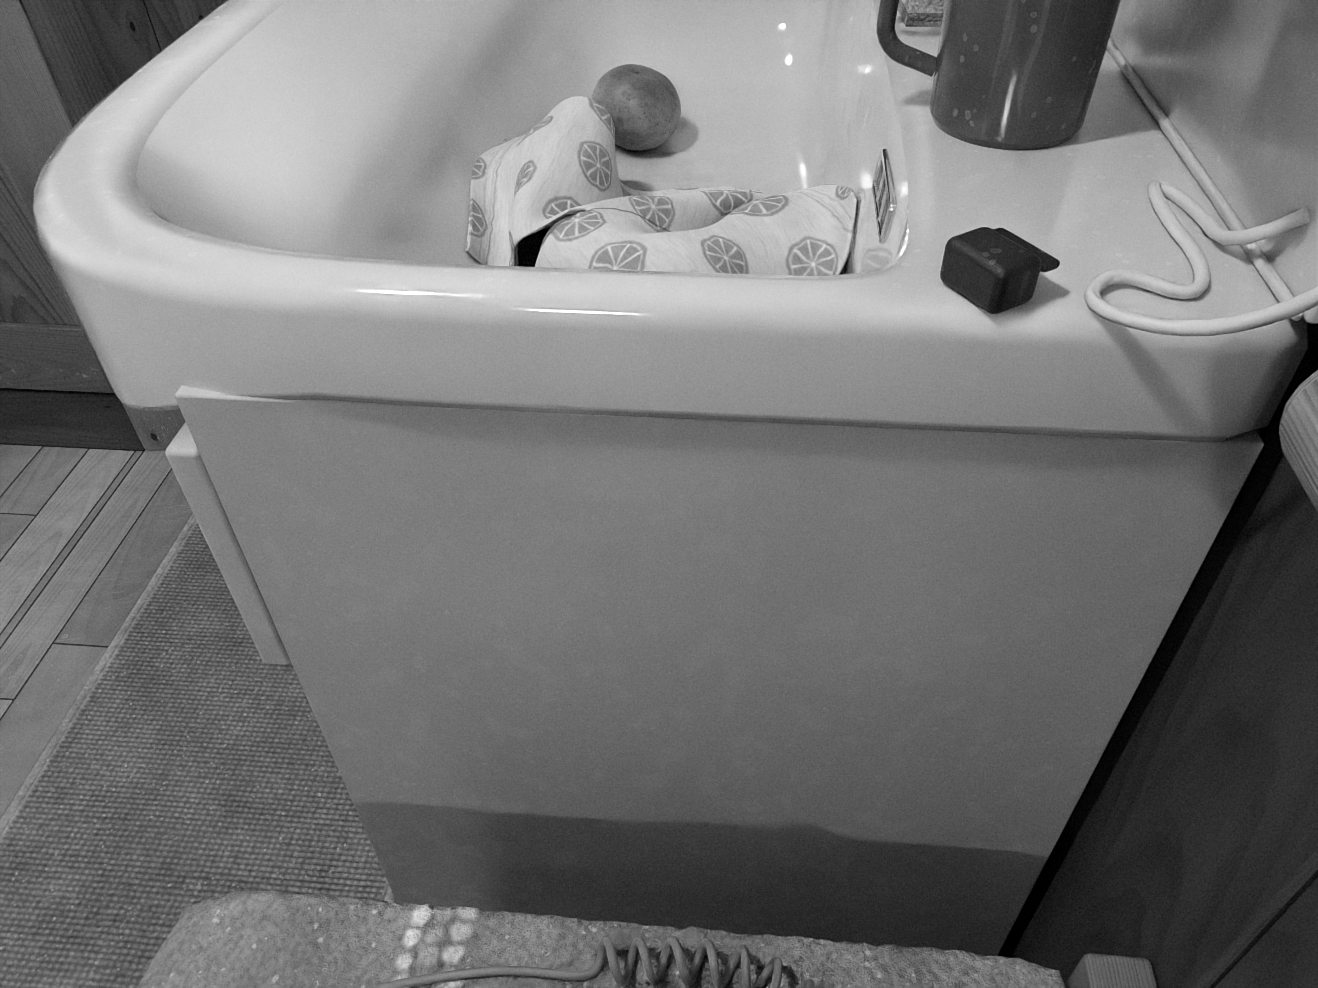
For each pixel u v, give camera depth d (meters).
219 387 0.434
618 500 0.454
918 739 0.561
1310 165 0.360
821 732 0.565
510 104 0.858
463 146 0.761
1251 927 0.415
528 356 0.397
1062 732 0.544
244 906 0.551
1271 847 0.403
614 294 0.384
